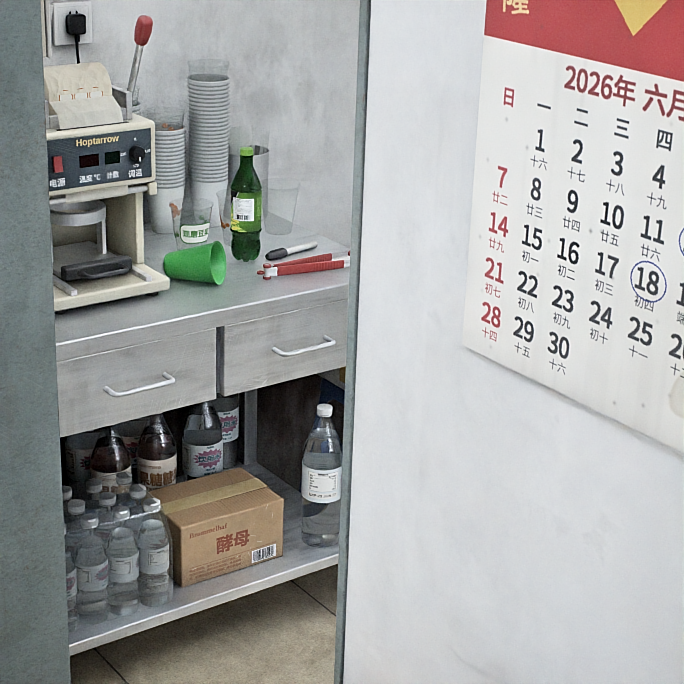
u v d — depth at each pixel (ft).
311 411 11.708
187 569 9.424
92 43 9.475
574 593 3.697
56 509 7.523
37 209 6.889
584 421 3.539
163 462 9.866
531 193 3.508
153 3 9.647
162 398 8.531
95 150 8.247
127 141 8.353
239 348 8.757
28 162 6.781
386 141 3.973
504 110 3.529
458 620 4.139
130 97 8.387
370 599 4.504
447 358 3.940
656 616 3.466
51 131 8.091
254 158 10.058
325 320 9.099
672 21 3.045
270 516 9.699
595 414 3.502
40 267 7.001
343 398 10.403
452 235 3.817
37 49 6.623
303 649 9.814
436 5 3.687
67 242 9.103
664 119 3.116
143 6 9.610
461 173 3.737
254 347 8.825
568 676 3.782
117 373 8.281
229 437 10.688
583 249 3.399
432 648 4.276
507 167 3.561
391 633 4.444
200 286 8.897
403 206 3.968
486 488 3.911
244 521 9.578
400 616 4.384
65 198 8.270
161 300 8.637
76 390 8.151
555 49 3.345
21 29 6.544
